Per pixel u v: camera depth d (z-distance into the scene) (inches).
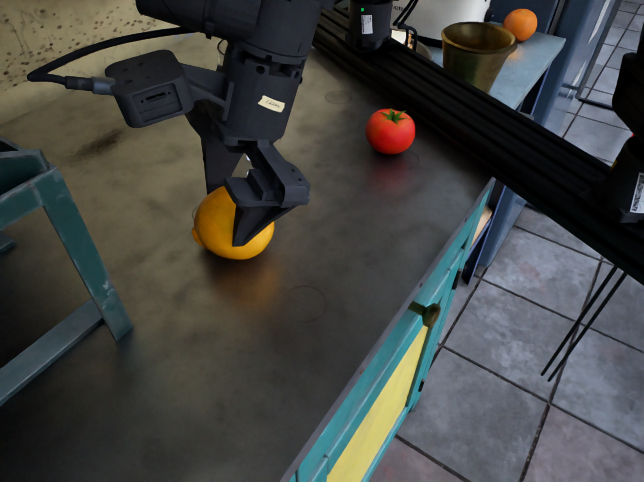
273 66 13.09
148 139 23.52
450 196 20.66
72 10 27.26
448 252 25.52
